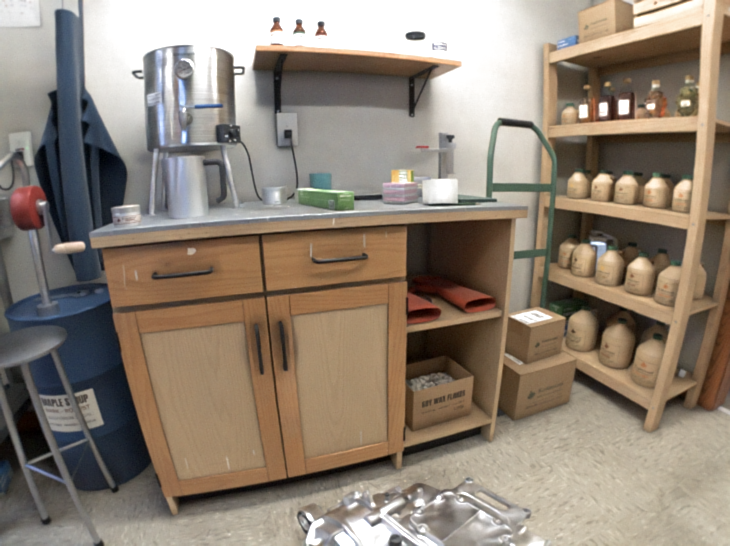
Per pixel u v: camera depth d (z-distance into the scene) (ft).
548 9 5.233
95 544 2.743
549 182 5.749
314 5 4.210
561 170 6.043
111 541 2.872
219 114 3.382
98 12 3.429
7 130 3.403
